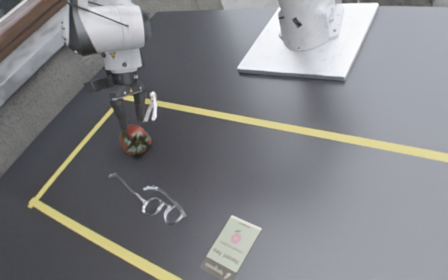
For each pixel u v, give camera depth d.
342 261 0.617
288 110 0.902
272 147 0.839
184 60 1.226
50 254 0.846
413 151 0.711
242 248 0.692
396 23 0.987
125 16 0.750
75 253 0.823
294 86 0.954
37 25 1.355
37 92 1.356
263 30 1.155
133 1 1.655
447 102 0.759
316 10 0.952
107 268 0.767
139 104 0.960
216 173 0.843
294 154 0.804
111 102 0.881
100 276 0.759
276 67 1.007
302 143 0.817
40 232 0.906
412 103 0.789
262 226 0.712
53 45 1.327
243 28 1.237
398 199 0.657
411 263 0.576
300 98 0.916
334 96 0.882
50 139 1.177
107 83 0.921
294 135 0.841
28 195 1.022
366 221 0.650
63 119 1.232
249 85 1.020
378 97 0.833
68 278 0.782
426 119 0.750
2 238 0.939
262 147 0.849
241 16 1.297
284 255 0.659
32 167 1.107
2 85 1.197
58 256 0.834
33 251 0.870
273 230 0.698
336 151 0.772
